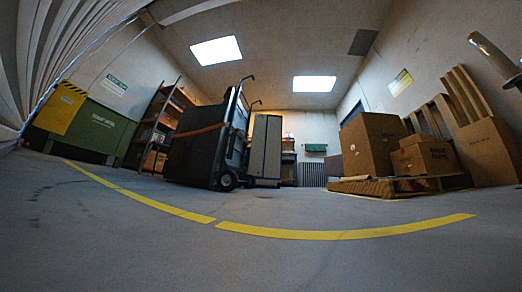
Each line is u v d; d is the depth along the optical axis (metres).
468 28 0.418
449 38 0.610
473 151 0.462
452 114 0.679
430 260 0.079
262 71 2.841
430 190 0.591
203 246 0.146
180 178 0.956
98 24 0.248
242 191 1.067
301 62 2.516
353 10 1.388
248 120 1.848
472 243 0.069
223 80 3.154
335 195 1.000
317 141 3.737
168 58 2.248
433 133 0.883
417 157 0.726
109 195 0.231
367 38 1.825
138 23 1.409
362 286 0.076
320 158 3.519
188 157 1.027
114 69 1.254
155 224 0.173
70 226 0.071
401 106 1.418
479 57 0.412
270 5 1.498
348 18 1.521
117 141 1.118
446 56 0.693
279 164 1.993
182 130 1.164
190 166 0.988
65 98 0.512
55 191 0.115
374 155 1.129
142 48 1.625
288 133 3.708
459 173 0.523
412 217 0.237
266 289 0.084
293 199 0.753
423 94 1.049
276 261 0.131
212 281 0.085
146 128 1.946
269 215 0.361
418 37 0.943
